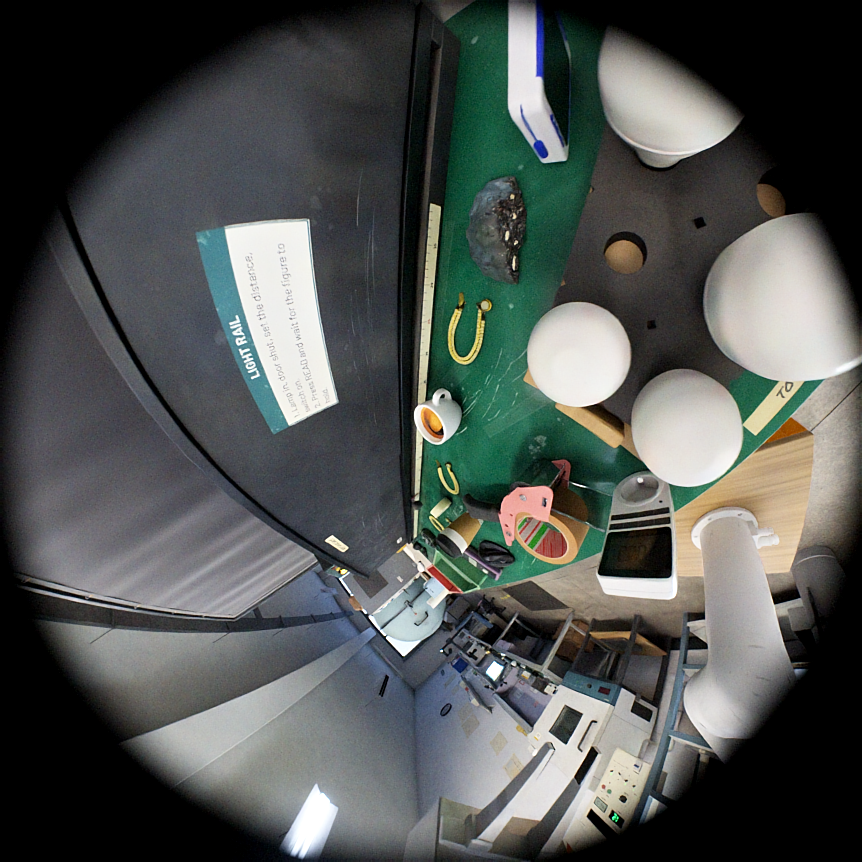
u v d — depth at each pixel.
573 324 0.069
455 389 0.296
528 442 0.245
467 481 0.387
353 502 0.379
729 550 0.092
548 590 1.592
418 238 0.174
